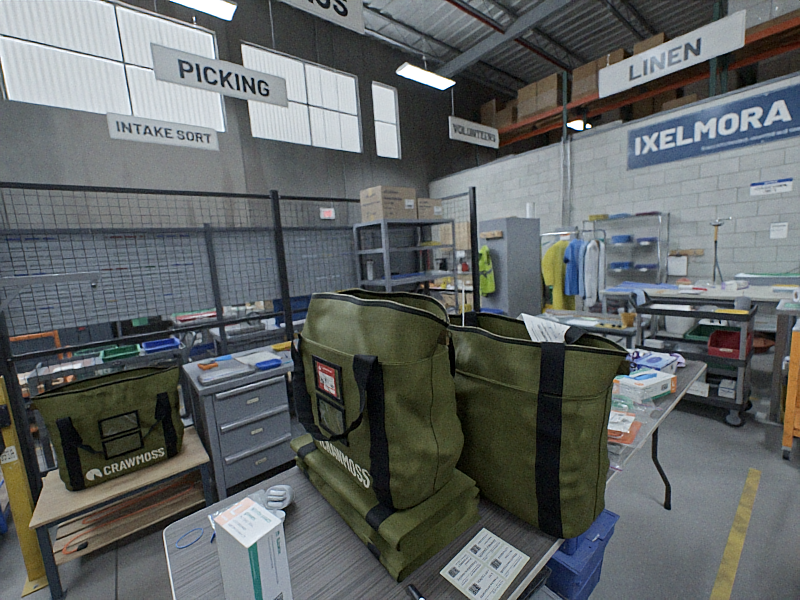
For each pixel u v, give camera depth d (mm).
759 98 4312
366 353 790
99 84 4903
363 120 7559
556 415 772
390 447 772
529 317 1013
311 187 6897
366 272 3388
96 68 4874
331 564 806
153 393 1847
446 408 832
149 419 1832
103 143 4890
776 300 2859
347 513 908
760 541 1599
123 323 5158
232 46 5846
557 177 6370
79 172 4752
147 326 5345
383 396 764
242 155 6064
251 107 6194
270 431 2128
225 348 2573
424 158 8762
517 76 9686
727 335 2747
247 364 2158
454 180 8247
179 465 1851
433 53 8321
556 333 929
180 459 1908
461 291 3408
